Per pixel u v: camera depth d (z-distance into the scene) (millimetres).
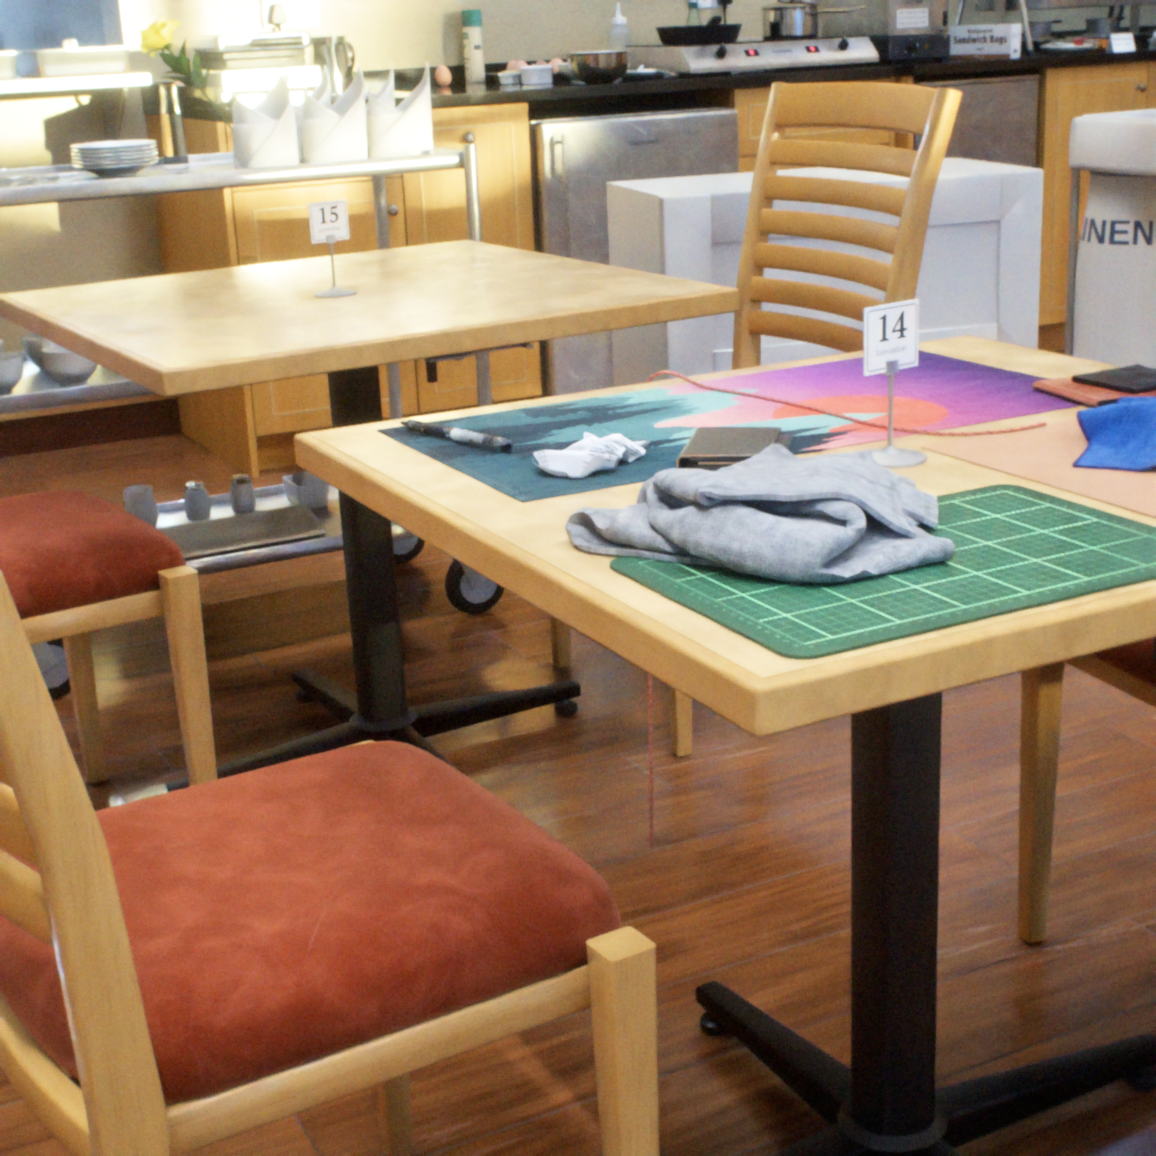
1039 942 2162
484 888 1323
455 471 1526
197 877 1352
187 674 2281
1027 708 2079
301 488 3475
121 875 1361
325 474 1629
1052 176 5425
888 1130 1682
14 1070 1263
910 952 1635
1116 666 1874
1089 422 1509
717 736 2812
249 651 3286
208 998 1205
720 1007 1964
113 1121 1113
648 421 1675
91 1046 1093
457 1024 1285
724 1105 1870
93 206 4850
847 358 1931
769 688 1020
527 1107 1881
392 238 4556
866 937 1648
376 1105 1896
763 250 3062
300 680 3013
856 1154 1678
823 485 1230
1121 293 3970
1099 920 2207
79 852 1059
